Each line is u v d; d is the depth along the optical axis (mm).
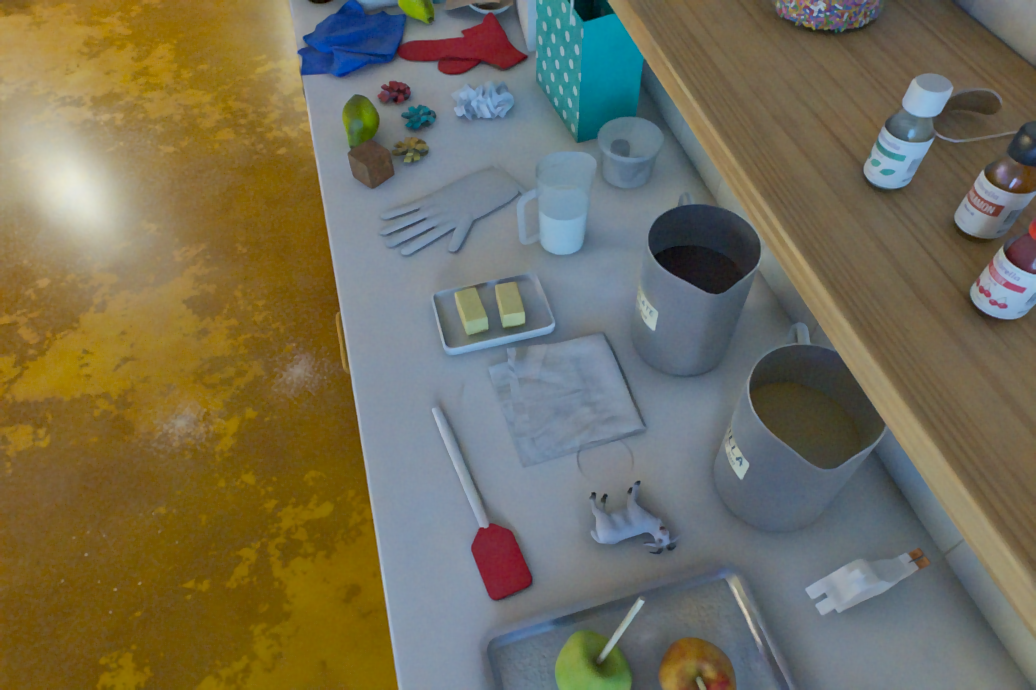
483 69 1408
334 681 1602
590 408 945
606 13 1264
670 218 910
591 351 994
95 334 2186
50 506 1863
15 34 3137
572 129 1273
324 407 2018
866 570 737
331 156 1262
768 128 560
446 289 1053
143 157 2665
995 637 777
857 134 553
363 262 1112
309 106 1347
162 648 1653
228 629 1672
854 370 449
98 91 2903
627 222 1153
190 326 2197
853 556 829
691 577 802
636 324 969
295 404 2025
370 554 1767
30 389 2074
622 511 839
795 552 832
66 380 2089
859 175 526
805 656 767
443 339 999
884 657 766
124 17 3218
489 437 927
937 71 597
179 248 2391
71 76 2962
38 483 1901
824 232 493
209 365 2110
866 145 546
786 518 802
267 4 3276
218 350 2142
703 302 828
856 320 448
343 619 1678
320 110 1340
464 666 767
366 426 941
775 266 1039
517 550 833
